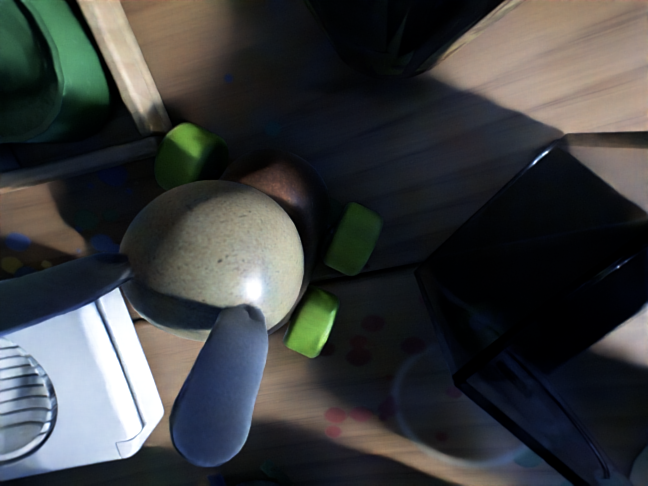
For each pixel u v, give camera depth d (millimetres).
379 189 157
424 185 155
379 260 167
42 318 71
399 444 195
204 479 217
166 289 83
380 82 145
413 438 193
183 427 65
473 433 187
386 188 157
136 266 86
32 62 133
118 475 223
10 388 204
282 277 94
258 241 89
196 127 141
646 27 133
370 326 177
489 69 140
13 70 136
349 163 156
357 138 152
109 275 84
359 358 183
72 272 83
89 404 178
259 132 157
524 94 141
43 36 128
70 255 185
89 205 176
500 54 139
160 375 201
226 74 152
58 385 177
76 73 131
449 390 182
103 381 174
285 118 154
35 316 71
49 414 184
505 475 191
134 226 92
